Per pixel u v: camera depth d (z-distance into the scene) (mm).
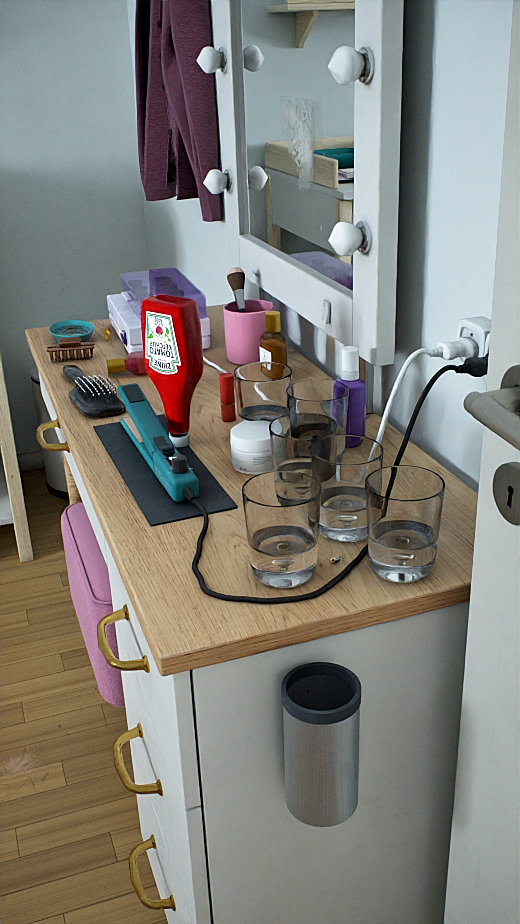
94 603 1517
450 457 1226
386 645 958
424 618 962
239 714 927
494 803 879
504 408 669
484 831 909
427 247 1188
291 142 1408
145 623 902
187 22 1843
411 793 1065
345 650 941
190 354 1197
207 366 1593
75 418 1393
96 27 2546
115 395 1432
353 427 1241
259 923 1064
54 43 2526
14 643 2126
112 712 1898
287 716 881
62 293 2806
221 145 1945
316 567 985
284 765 976
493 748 862
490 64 988
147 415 1257
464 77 1039
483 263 1069
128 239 2811
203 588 945
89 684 1982
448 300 1160
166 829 1139
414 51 1133
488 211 1041
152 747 1128
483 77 1004
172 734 947
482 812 905
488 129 1013
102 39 2564
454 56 1051
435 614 965
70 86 2584
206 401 1441
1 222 2664
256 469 1189
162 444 1192
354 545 1025
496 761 861
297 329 1698
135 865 1254
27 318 2800
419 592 935
